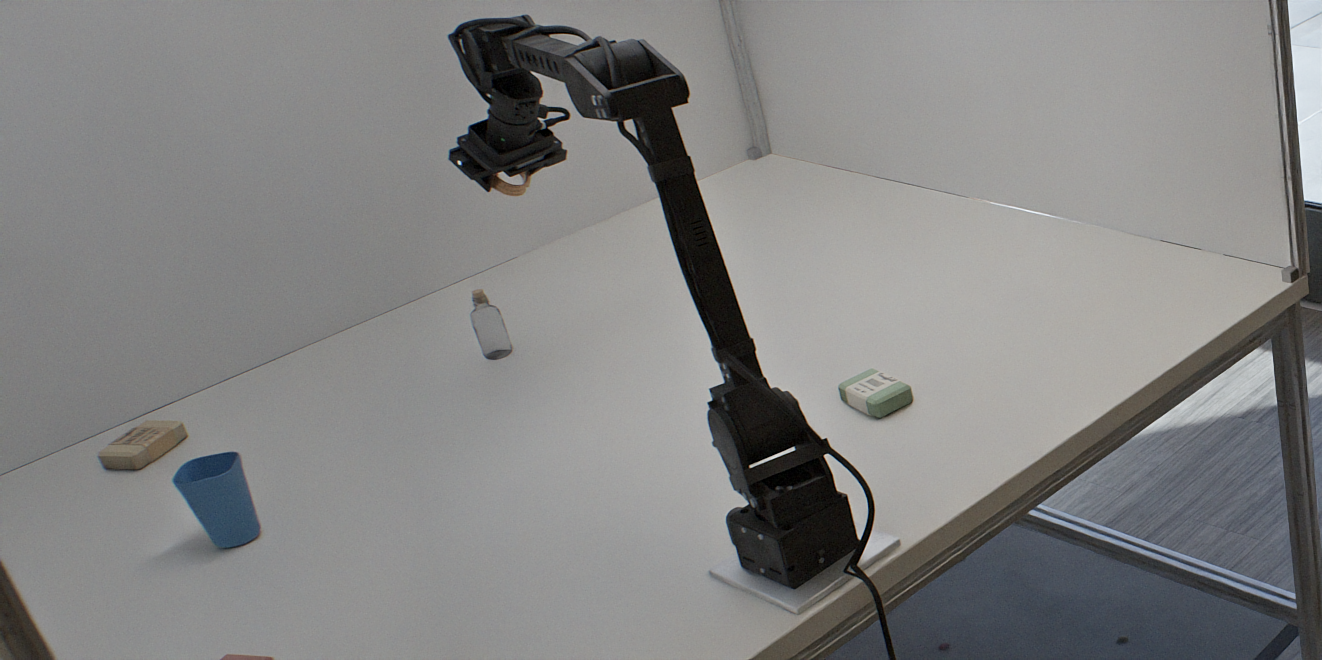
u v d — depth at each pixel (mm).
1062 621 3031
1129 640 2965
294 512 2007
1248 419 3647
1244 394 3749
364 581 1858
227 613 1823
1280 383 2452
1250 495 3372
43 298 2148
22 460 2168
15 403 2147
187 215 2266
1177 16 2317
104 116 2160
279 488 2062
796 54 2854
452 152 2104
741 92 2961
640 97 1643
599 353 2334
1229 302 2321
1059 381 2152
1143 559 2833
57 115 2117
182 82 2226
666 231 2725
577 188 2739
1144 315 2305
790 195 2827
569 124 2703
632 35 2762
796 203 2791
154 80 2199
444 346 2395
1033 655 2948
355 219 2453
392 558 1897
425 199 2533
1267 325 2346
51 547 1978
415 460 2099
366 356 2386
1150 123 2437
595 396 2217
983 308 2366
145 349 2259
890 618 3081
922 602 3119
